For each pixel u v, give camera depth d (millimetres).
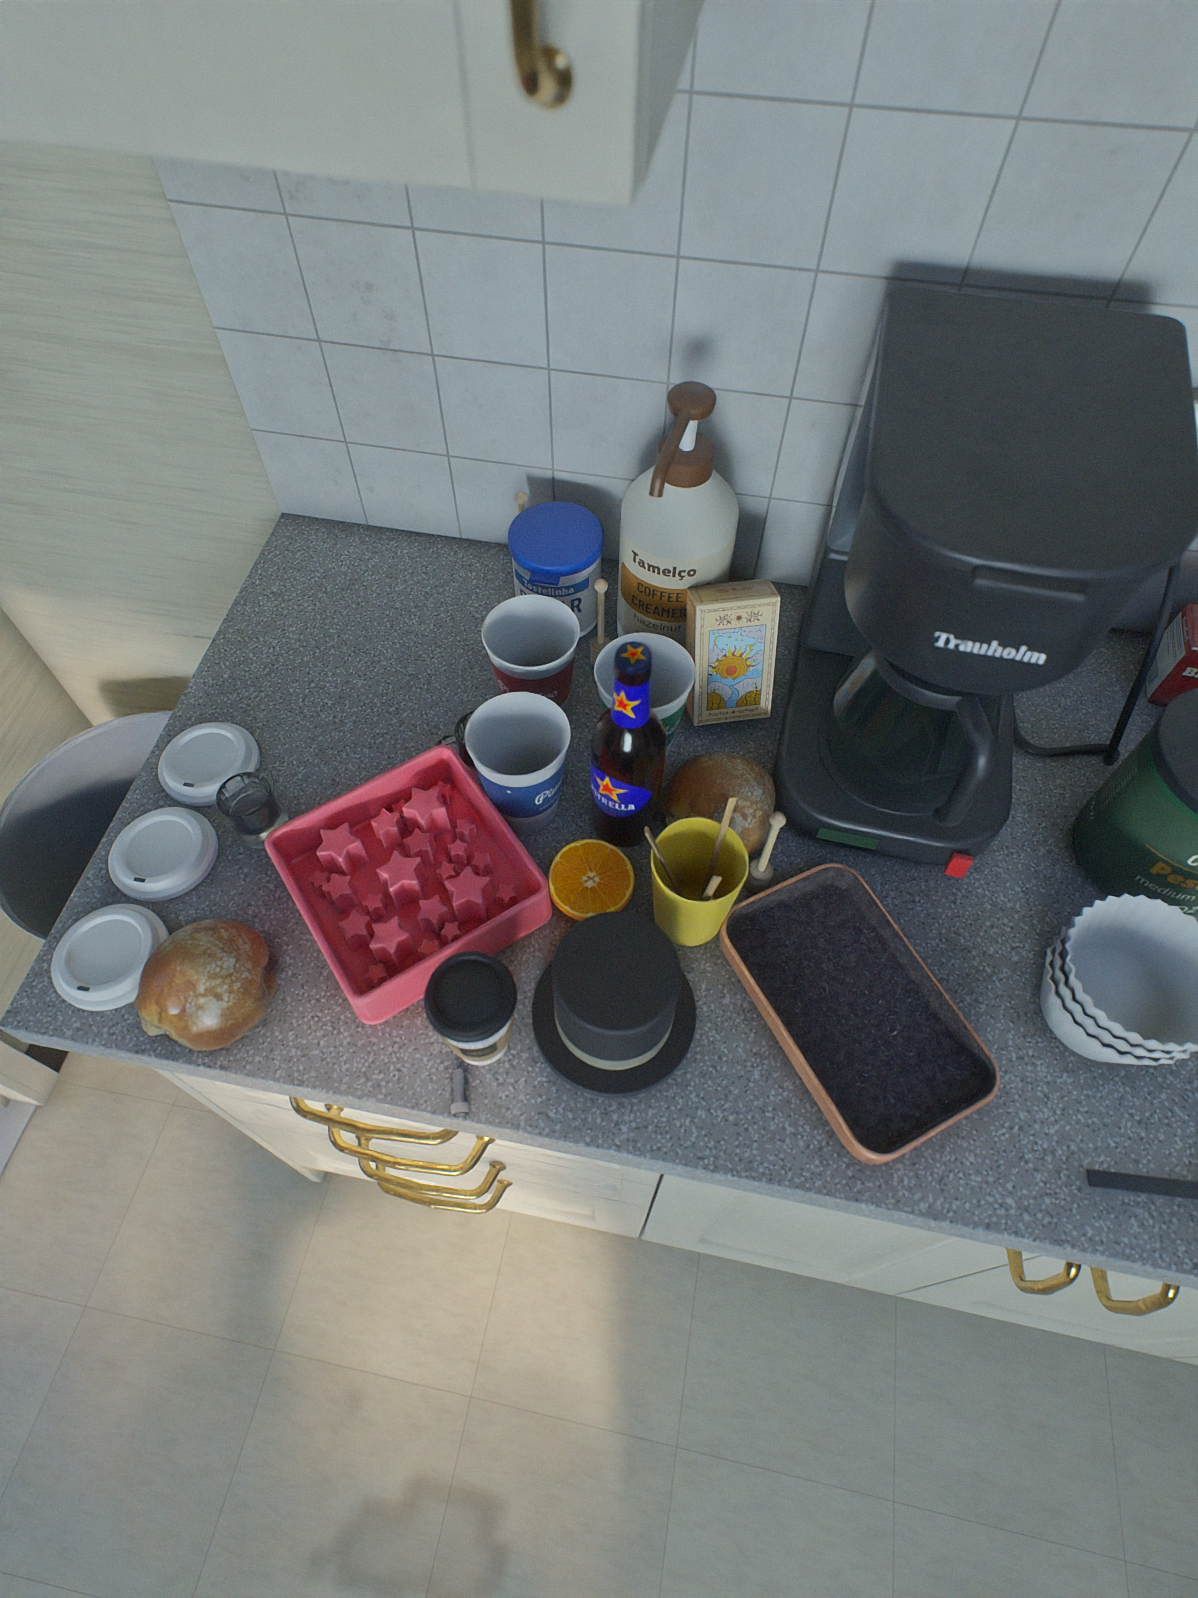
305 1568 1263
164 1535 1282
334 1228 1483
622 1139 684
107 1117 1576
